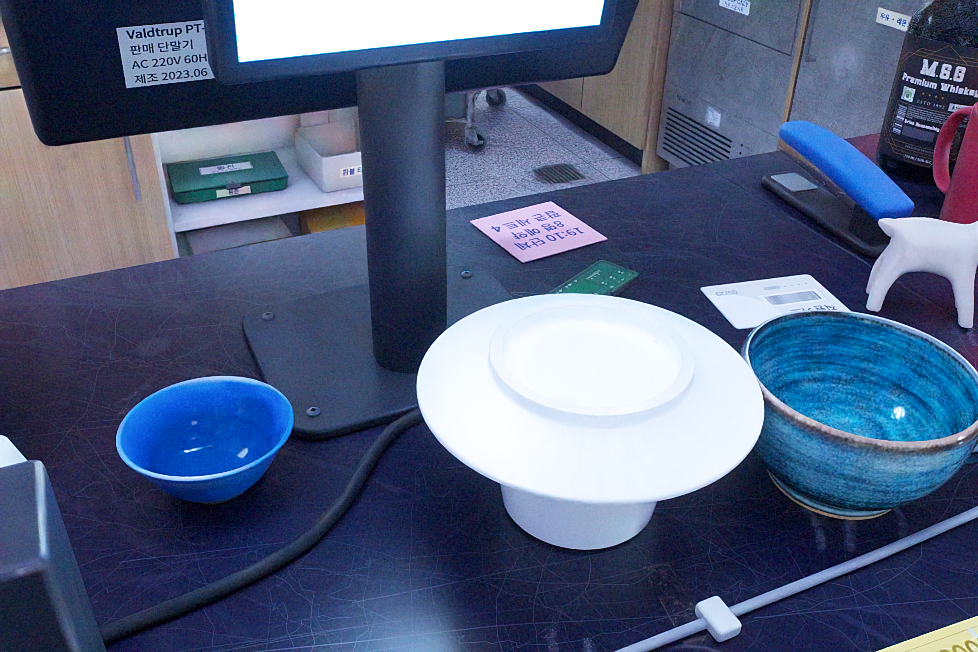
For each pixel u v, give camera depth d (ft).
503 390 1.244
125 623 1.194
